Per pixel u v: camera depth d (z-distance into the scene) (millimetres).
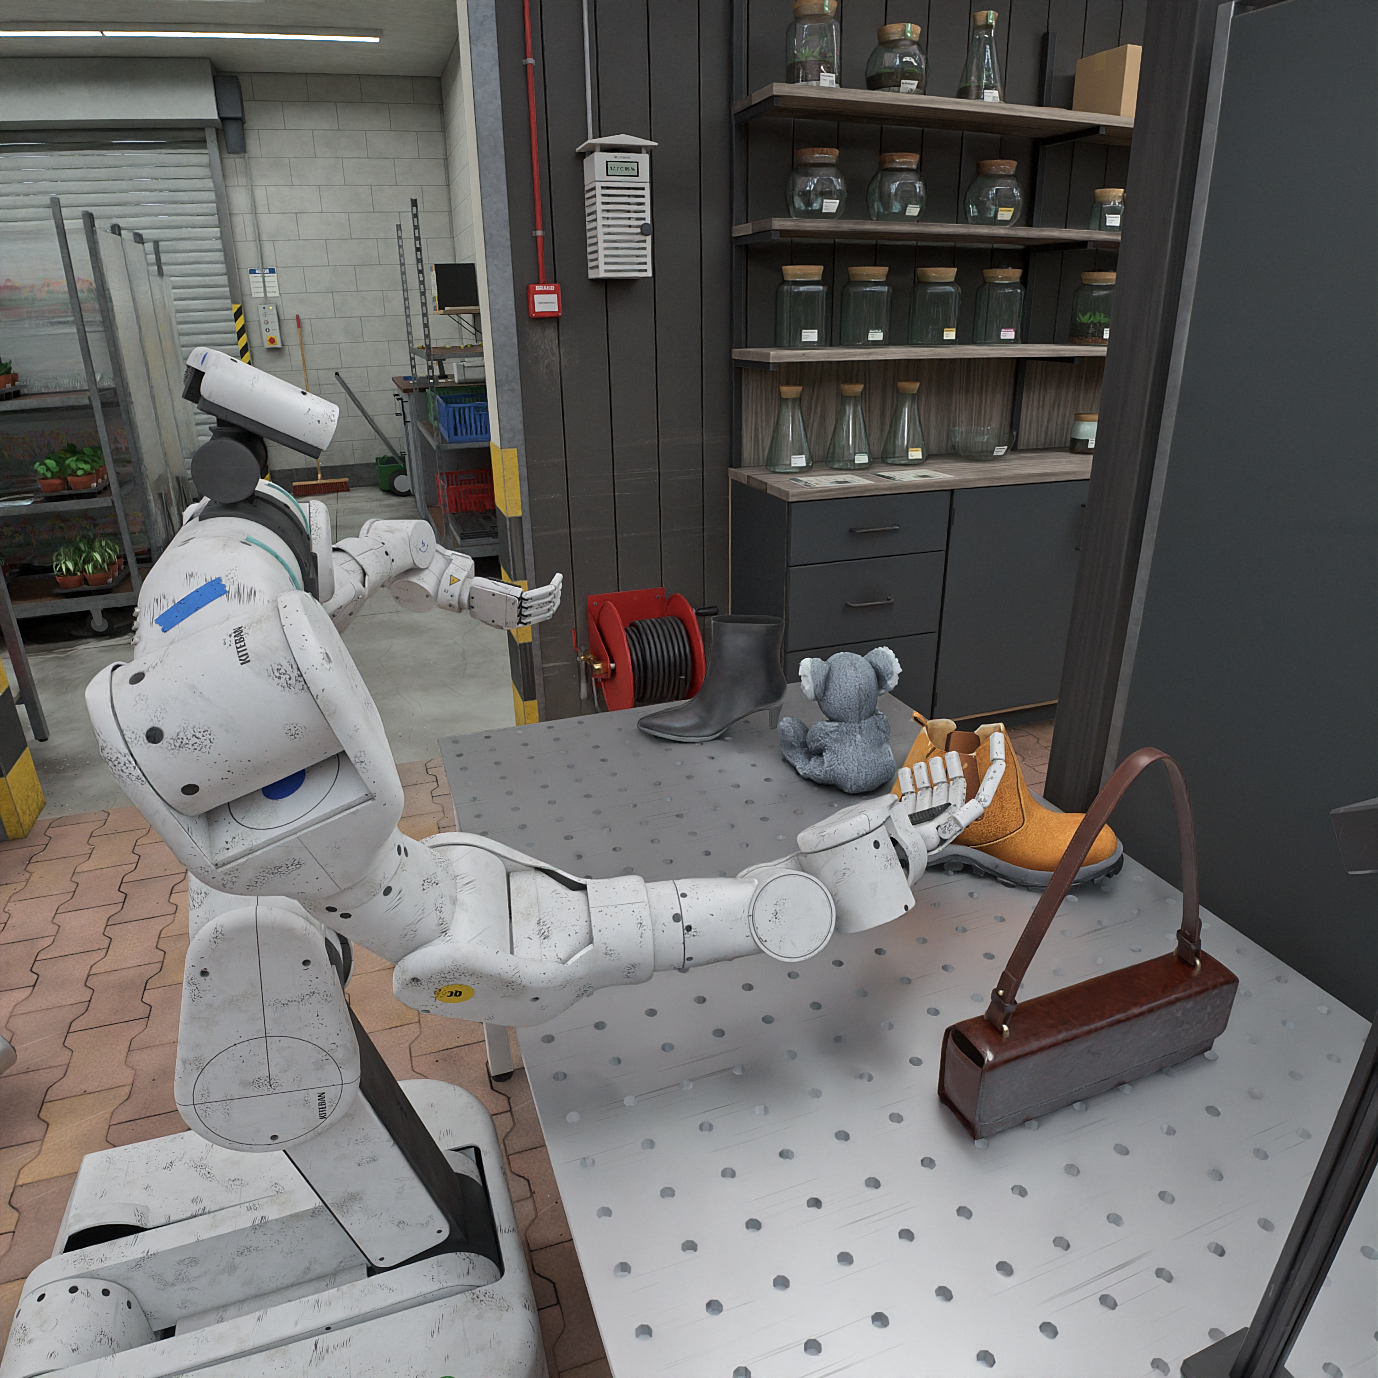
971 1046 799
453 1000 705
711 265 2685
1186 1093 801
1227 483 1197
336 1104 828
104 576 4211
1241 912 1269
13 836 2583
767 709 1499
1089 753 1562
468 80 2371
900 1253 669
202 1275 1051
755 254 2716
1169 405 1271
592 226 2469
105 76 6013
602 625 2857
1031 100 2821
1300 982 929
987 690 3031
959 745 1139
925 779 1018
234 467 664
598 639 2844
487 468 6186
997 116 2522
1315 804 1138
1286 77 1021
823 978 959
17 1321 952
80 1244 1185
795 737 1395
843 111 2479
